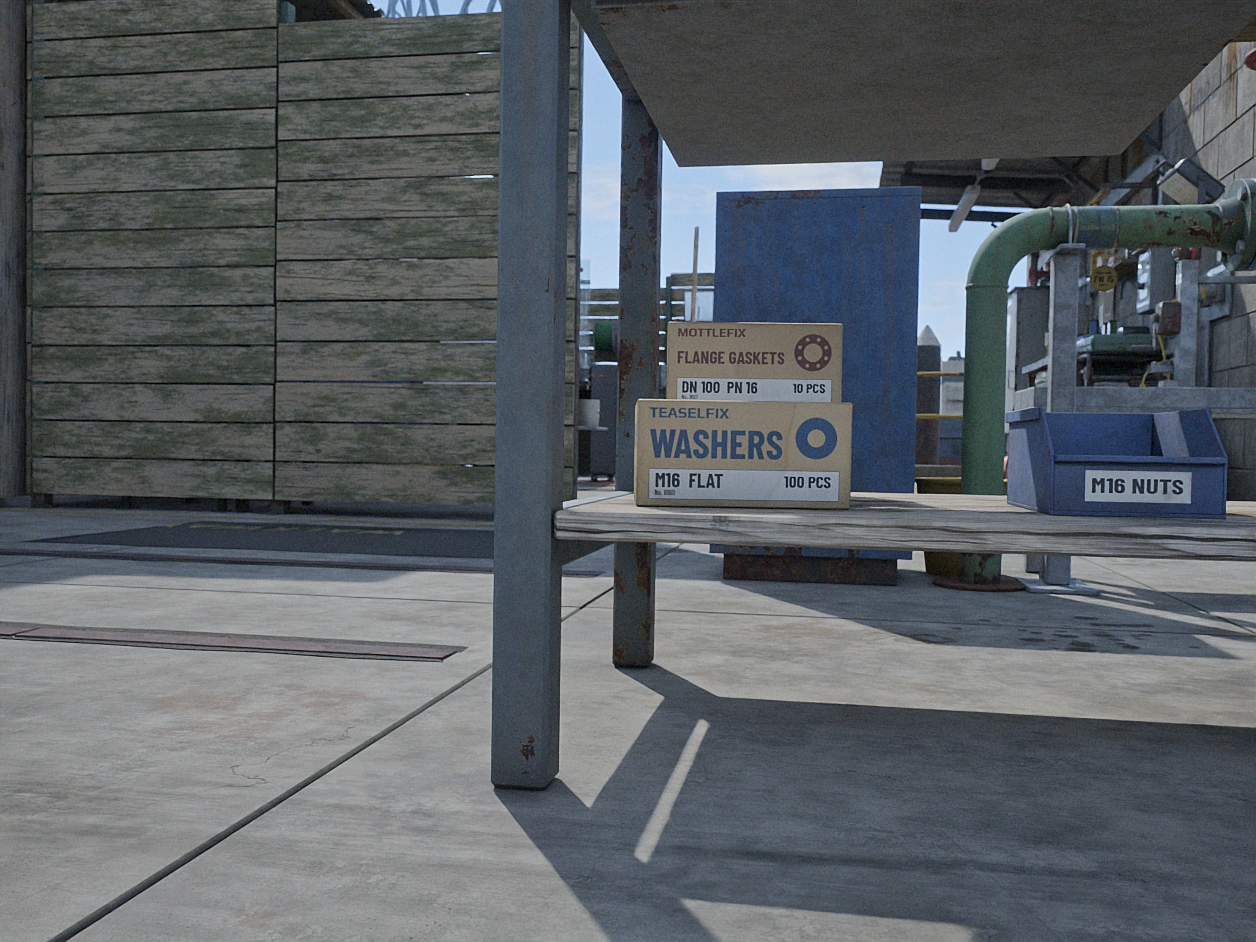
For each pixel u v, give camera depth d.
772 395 1.250
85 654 1.487
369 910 0.690
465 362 4.113
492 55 4.067
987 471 2.350
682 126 1.249
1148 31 0.945
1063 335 2.333
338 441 4.212
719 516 0.901
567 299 4.062
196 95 4.285
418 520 4.124
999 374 2.348
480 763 1.011
